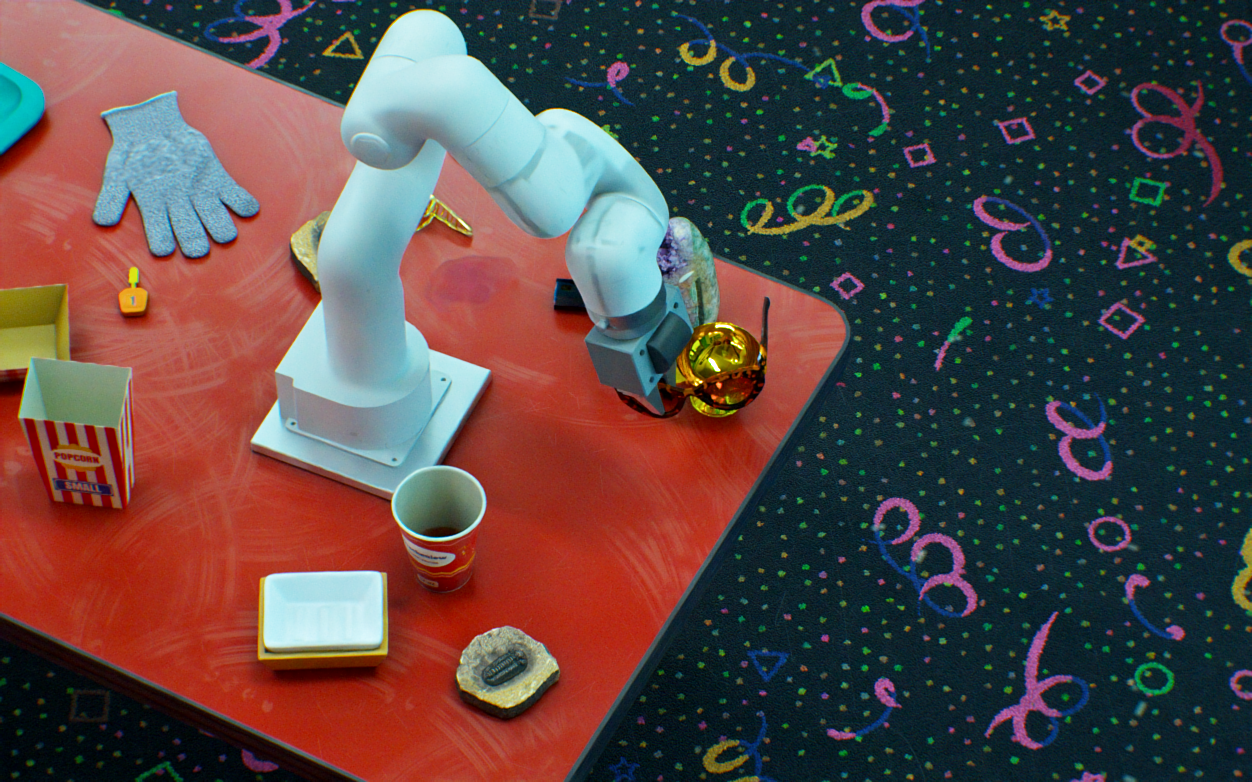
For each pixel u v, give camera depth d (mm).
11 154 3921
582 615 3545
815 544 4515
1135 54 5044
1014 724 4350
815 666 4401
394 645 3522
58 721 4347
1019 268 4799
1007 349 4712
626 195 3374
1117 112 4975
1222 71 5024
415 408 3629
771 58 5037
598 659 3512
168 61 4009
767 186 4888
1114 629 4437
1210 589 4475
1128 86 5006
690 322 3477
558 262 3828
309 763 3443
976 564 4497
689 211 4860
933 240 4829
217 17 5082
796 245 4823
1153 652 4416
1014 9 5098
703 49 5047
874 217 4854
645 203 3374
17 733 4337
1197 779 4302
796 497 4561
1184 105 4984
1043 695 4376
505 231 3855
